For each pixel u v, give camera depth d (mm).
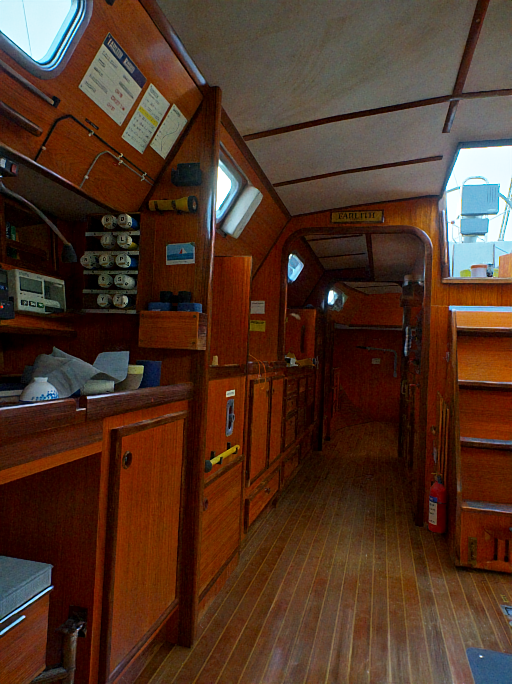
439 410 2619
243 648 1590
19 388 1216
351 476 3936
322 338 4886
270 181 2495
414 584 2096
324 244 3879
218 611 1808
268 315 3105
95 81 1224
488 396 2569
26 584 977
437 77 1673
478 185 3859
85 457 1135
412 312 3886
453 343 2591
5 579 979
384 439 5810
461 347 2698
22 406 843
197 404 1601
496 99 1812
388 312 6644
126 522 1223
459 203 4029
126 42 1239
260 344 3112
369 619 1800
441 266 2838
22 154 1167
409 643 1661
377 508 3128
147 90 1394
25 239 1678
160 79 1416
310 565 2236
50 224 1359
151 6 1235
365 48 1496
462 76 1668
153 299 1665
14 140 1129
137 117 1422
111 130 1367
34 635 1011
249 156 2143
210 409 1773
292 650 1592
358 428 6616
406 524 2851
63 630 1079
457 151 2202
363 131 2034
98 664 1148
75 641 1089
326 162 2322
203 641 1619
